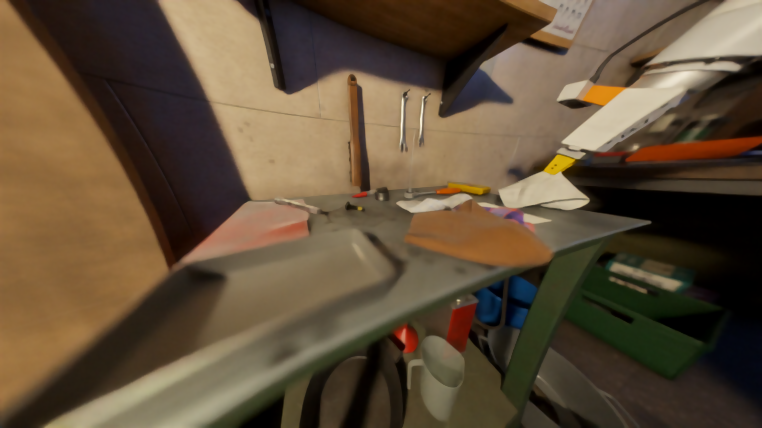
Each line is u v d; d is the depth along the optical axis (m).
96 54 0.291
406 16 0.356
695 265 1.308
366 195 0.453
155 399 0.082
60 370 0.088
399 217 0.317
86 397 0.092
